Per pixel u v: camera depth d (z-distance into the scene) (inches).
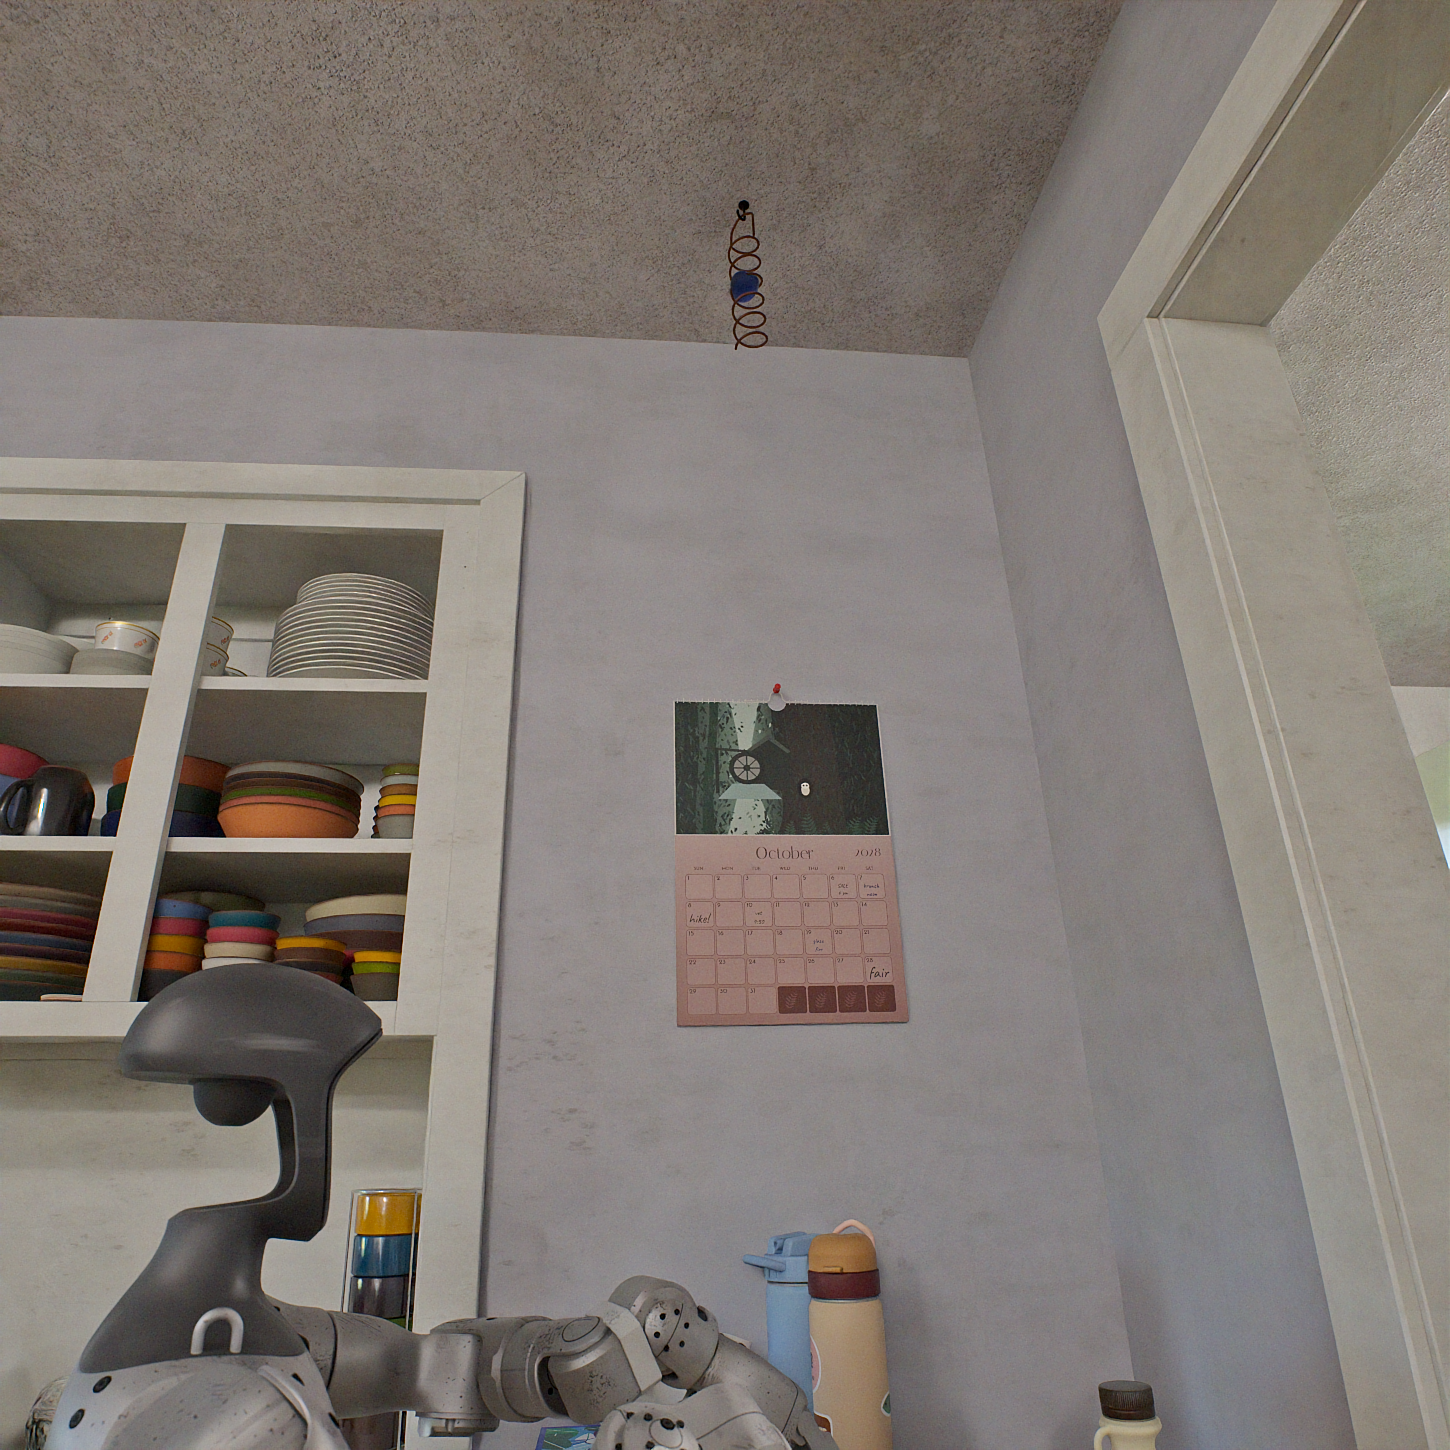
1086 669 47.73
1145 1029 41.76
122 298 57.91
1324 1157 29.79
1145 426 41.07
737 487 58.61
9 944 45.72
